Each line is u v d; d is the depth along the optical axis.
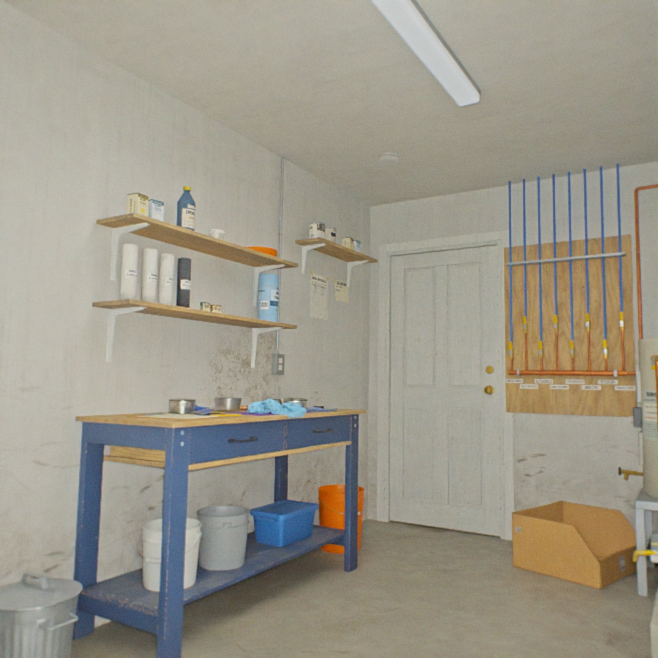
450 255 4.463
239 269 3.415
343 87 2.901
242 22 2.393
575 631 2.565
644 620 2.702
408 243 4.625
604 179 3.948
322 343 4.147
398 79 2.818
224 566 2.667
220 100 3.056
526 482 4.031
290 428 2.875
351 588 3.046
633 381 3.739
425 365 4.494
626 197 3.870
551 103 3.037
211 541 2.669
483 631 2.545
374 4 2.171
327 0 2.247
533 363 4.058
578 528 3.804
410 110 3.134
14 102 2.311
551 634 2.529
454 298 4.423
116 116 2.718
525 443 4.057
